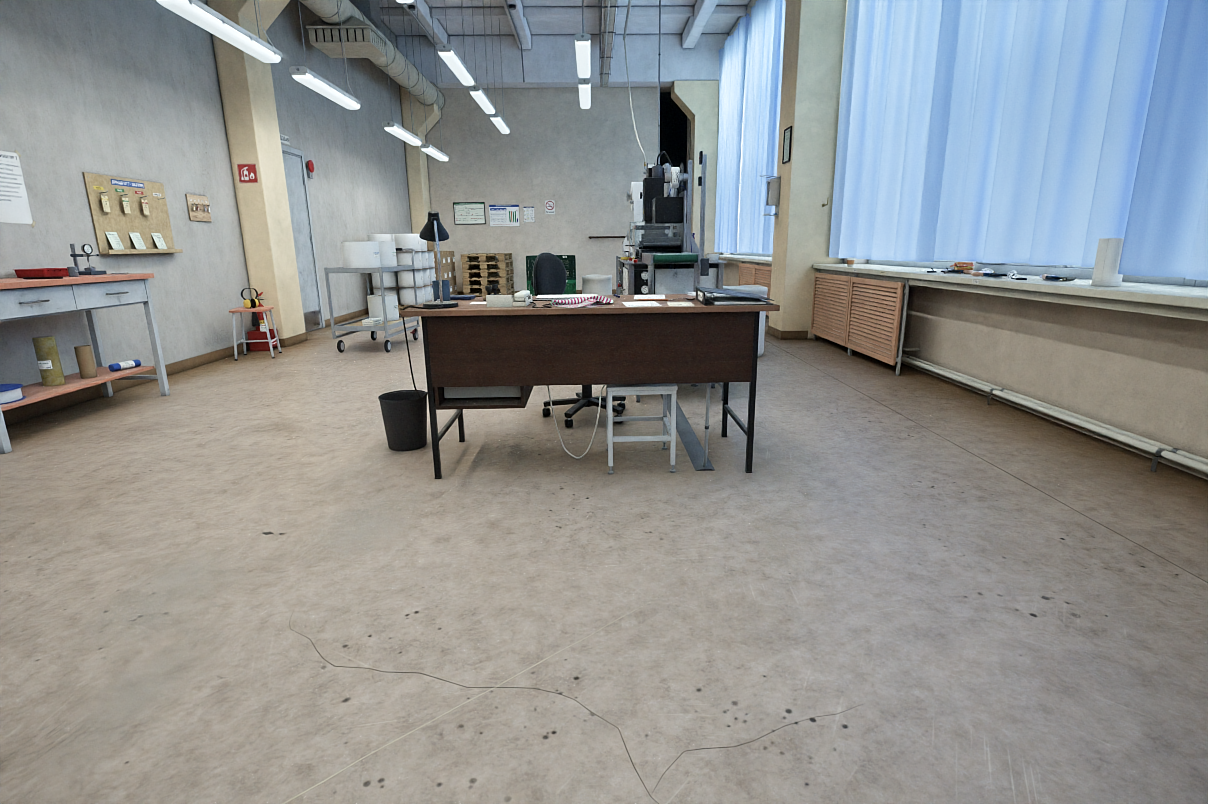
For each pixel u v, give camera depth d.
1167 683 1.406
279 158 6.314
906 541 2.086
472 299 2.955
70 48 4.115
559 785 1.161
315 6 6.665
